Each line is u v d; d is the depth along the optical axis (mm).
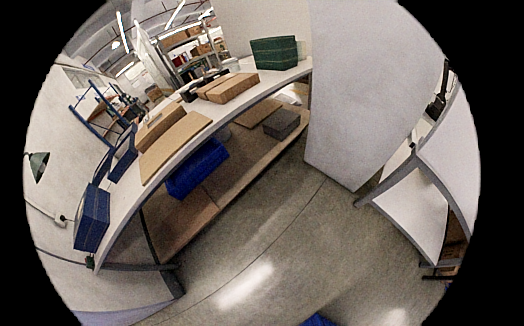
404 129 275
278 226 904
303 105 1561
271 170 1161
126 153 420
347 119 512
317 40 296
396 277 366
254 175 967
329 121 615
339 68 343
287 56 497
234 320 560
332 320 398
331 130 650
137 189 349
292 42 441
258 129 1220
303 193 983
